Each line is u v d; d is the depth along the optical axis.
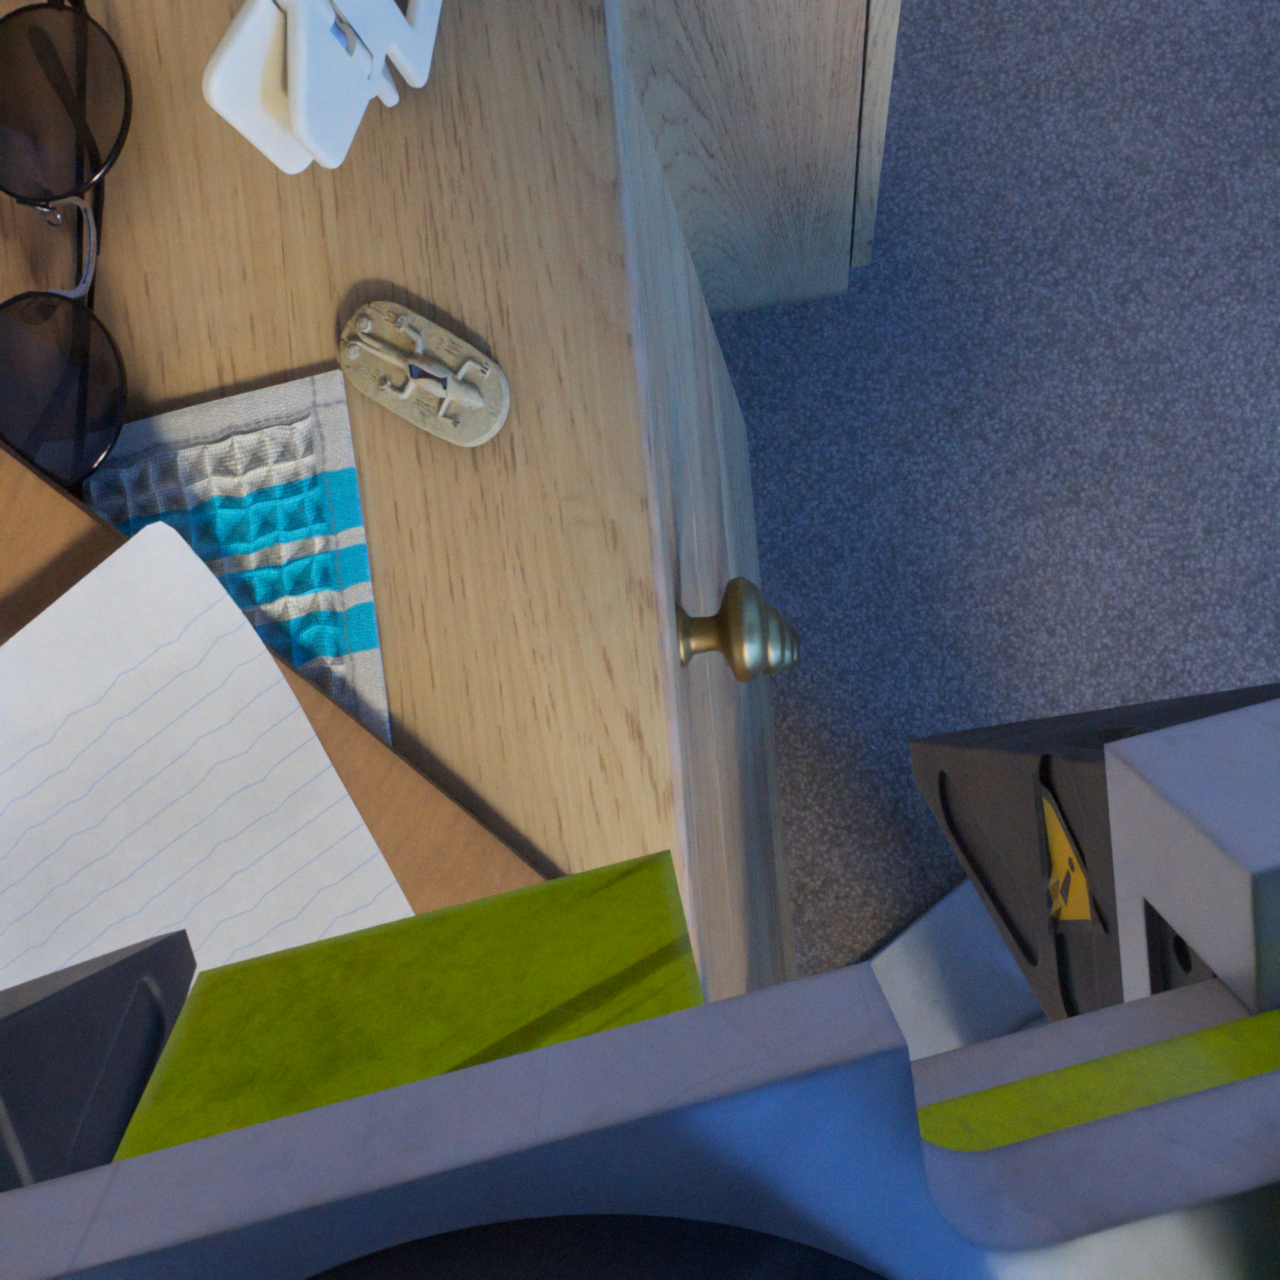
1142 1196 0.054
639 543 0.305
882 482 1.146
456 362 0.308
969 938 1.110
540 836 0.306
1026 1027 1.092
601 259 0.308
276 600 0.315
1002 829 0.123
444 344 0.308
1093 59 1.129
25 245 0.331
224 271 0.323
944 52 1.149
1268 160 1.104
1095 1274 0.053
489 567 0.310
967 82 1.145
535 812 0.306
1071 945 0.111
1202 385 1.106
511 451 0.310
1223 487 1.101
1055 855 0.110
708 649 0.417
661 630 0.304
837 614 1.148
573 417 0.308
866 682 1.142
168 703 0.309
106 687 0.309
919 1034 1.114
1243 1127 0.056
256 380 0.321
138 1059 0.135
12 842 0.318
